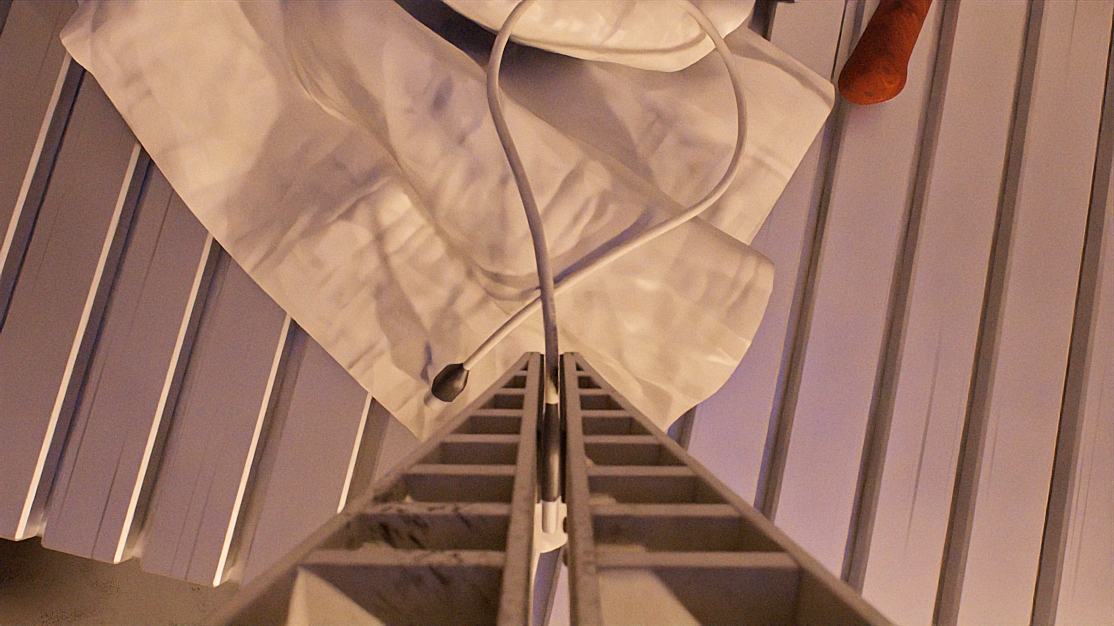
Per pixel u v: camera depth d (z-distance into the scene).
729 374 0.260
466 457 0.135
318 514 0.291
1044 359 0.308
